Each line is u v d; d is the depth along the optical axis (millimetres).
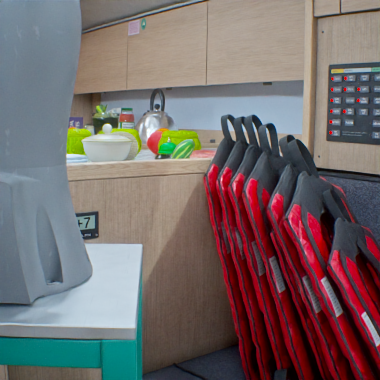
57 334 550
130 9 2430
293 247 868
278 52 1759
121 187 1065
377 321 829
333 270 809
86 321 563
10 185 584
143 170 1093
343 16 1304
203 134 2225
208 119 2349
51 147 666
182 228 1174
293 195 952
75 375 1048
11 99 611
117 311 597
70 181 998
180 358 1217
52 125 657
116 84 2626
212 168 1055
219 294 1268
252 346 1085
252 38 1852
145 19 2385
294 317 948
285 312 932
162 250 1147
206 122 2361
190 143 1244
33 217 642
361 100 1276
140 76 2446
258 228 928
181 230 1173
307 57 1378
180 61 2196
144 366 1155
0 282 593
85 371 1062
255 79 1856
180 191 1158
